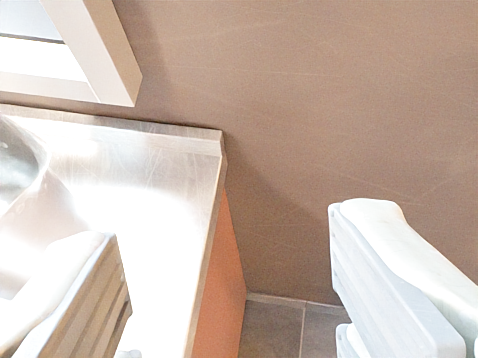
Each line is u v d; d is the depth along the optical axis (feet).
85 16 0.923
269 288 3.586
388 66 1.060
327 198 1.796
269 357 3.920
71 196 1.255
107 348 0.280
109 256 0.295
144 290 1.348
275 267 2.945
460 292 0.204
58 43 1.189
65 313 0.229
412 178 1.532
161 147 1.509
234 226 2.315
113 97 1.176
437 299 0.204
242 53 1.096
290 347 3.939
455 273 0.221
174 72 1.210
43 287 0.248
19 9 1.220
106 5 0.985
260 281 3.409
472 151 1.331
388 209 0.289
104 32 0.988
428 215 1.787
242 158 1.599
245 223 2.242
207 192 1.455
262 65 1.124
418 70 1.059
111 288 0.292
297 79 1.151
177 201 1.450
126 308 0.320
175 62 1.171
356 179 1.604
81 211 1.307
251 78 1.177
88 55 1.035
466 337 0.198
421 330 0.187
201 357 1.806
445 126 1.239
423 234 1.977
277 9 0.957
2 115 1.000
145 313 1.322
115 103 1.202
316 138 1.395
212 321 1.984
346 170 1.554
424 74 1.068
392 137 1.325
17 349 0.211
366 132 1.321
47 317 0.226
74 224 1.223
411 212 1.787
